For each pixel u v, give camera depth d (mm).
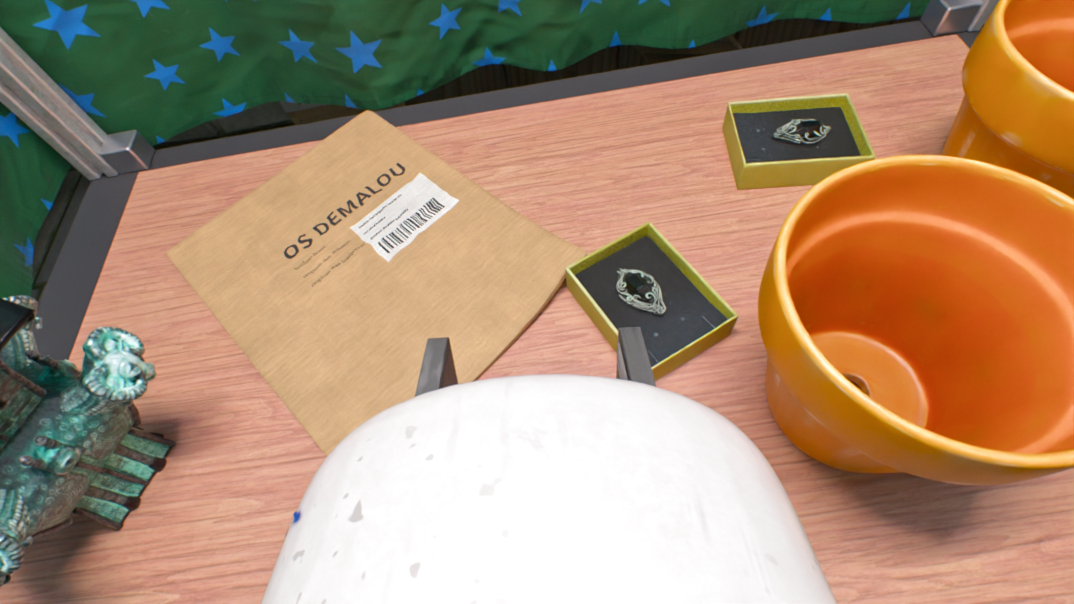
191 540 324
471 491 60
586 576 51
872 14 490
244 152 505
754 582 54
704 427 72
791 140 404
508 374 355
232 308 405
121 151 488
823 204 253
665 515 58
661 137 449
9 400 259
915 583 270
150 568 318
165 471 348
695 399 332
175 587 311
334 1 426
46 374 296
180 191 485
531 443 64
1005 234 250
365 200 447
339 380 363
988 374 268
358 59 469
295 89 519
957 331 284
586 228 410
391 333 378
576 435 65
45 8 413
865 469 270
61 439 279
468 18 486
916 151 411
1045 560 268
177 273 435
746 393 330
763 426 319
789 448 311
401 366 363
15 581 323
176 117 520
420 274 401
